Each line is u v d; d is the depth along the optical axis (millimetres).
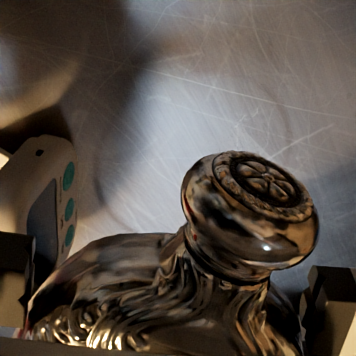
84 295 146
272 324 151
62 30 254
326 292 156
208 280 140
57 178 260
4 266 147
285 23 278
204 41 273
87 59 264
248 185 136
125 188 307
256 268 134
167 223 326
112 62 268
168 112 289
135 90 279
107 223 316
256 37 279
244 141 309
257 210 131
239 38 277
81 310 145
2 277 147
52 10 248
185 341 142
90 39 260
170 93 284
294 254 133
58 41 256
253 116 302
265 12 273
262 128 307
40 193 246
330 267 166
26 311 157
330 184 340
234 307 142
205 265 143
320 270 164
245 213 130
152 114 288
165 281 145
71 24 254
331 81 302
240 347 144
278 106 302
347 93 308
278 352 149
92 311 145
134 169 302
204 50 276
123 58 268
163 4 259
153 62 273
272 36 280
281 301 163
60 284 155
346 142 326
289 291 380
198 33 271
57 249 282
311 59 292
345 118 317
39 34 252
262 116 303
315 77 298
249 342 145
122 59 269
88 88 272
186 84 283
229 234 130
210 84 286
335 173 336
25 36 251
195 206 134
